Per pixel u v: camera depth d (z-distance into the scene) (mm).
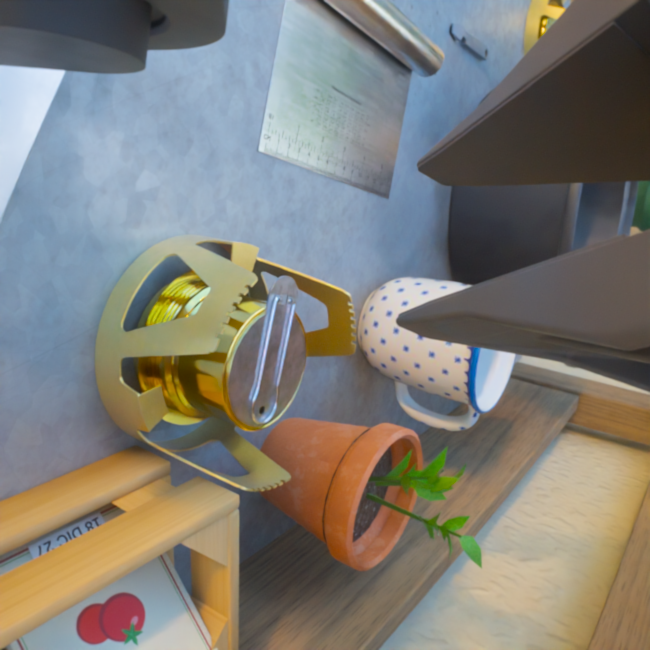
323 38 355
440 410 644
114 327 266
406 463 374
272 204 353
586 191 707
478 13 522
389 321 435
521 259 515
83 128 243
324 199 394
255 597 384
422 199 507
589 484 670
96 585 209
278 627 360
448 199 549
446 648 429
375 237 457
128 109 259
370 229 449
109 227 265
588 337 109
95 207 257
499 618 462
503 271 535
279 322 286
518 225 507
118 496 268
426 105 479
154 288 295
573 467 707
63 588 202
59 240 246
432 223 532
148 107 267
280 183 355
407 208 489
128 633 254
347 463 349
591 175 174
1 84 203
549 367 1052
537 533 575
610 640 375
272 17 318
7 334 236
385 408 534
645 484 676
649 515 521
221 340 268
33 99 214
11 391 242
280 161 350
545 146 166
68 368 263
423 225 518
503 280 133
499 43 573
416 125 472
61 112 234
